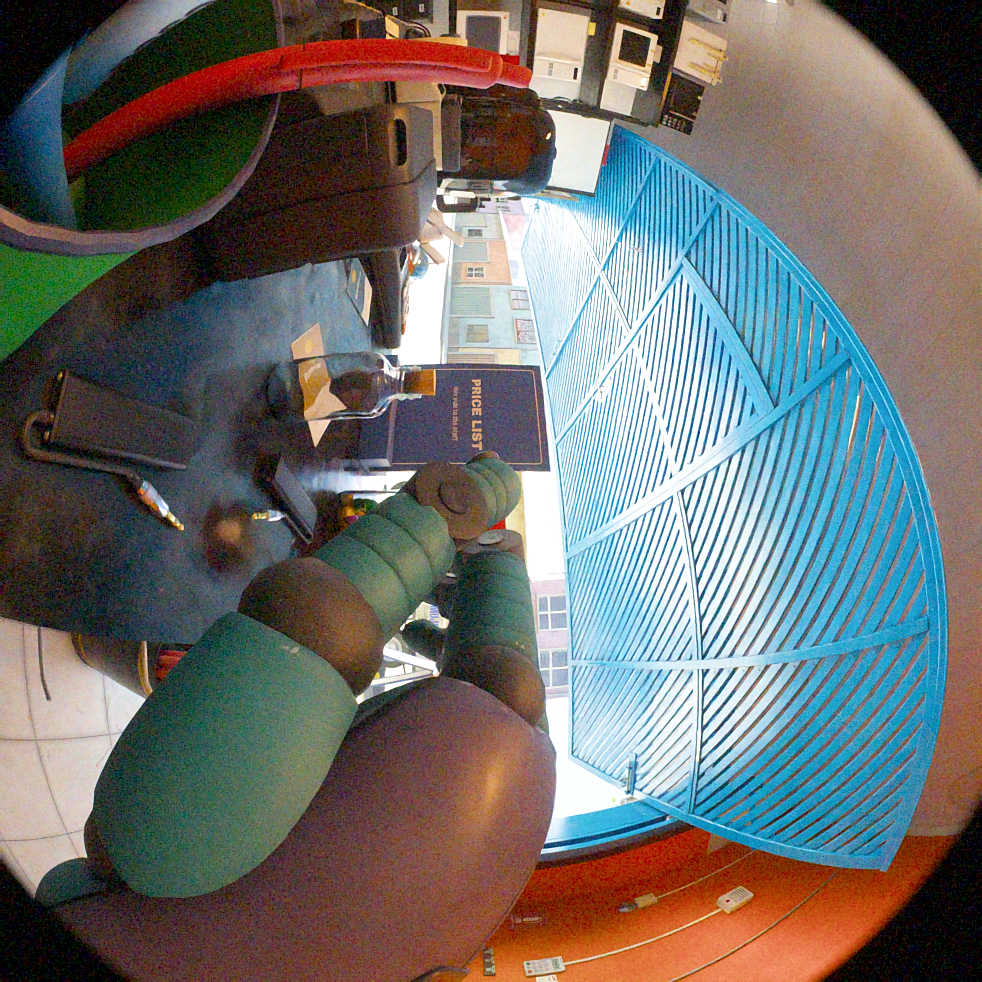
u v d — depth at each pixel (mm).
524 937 654
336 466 315
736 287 1070
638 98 1128
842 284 1008
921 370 572
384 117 68
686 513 1503
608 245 2148
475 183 611
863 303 888
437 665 120
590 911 785
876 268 671
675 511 1586
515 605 62
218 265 105
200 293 107
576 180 2005
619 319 2090
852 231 726
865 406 555
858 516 595
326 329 266
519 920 798
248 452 168
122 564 76
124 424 71
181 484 113
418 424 424
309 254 111
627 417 2089
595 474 2483
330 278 256
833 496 703
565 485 2997
